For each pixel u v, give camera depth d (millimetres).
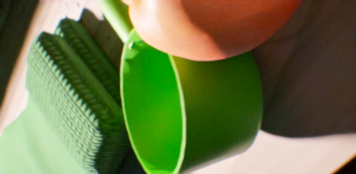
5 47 521
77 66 396
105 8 351
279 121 341
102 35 423
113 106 383
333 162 325
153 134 355
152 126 357
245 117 312
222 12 243
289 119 336
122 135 391
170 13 246
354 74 298
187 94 294
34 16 474
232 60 311
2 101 558
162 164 342
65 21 424
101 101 380
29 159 444
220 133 307
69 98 386
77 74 391
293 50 319
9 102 549
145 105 359
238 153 328
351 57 296
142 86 358
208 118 300
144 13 259
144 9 257
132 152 445
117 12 346
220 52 261
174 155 347
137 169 448
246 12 246
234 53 267
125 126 386
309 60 314
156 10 248
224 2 242
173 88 363
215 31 249
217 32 249
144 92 359
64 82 390
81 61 405
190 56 268
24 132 445
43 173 435
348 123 310
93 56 416
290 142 341
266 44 329
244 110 310
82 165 395
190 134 297
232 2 242
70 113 388
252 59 317
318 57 309
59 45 403
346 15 290
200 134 300
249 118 313
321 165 331
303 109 327
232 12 244
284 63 326
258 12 248
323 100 316
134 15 268
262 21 253
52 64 397
